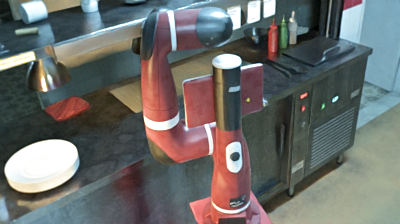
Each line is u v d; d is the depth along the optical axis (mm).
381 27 3668
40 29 1554
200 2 1742
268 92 2109
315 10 4816
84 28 1539
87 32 1501
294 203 2674
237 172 1301
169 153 1259
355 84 2567
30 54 1386
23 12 1588
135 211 1827
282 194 2750
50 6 2941
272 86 2161
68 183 1587
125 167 1655
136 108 2038
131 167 1674
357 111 2733
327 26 2647
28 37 1487
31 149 1690
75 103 2095
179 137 1253
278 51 2540
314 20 4878
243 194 1349
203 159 2039
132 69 3570
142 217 1870
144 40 1043
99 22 1589
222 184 1331
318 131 2515
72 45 1443
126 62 3505
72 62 3204
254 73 1225
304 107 2299
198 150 1289
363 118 3469
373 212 2574
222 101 1178
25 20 1607
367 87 3917
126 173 1670
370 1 3678
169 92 1140
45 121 1983
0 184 1604
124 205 1772
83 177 1612
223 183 1328
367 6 3722
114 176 1637
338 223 2512
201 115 1228
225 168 1297
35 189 1523
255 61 2434
